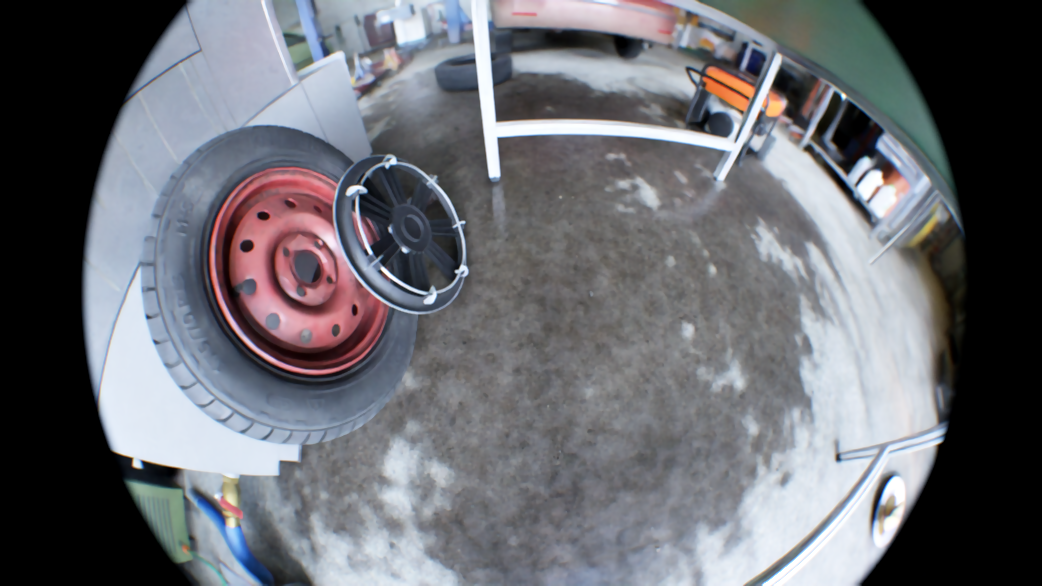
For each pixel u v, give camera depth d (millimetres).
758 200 929
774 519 324
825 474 339
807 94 1713
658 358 583
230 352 179
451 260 664
